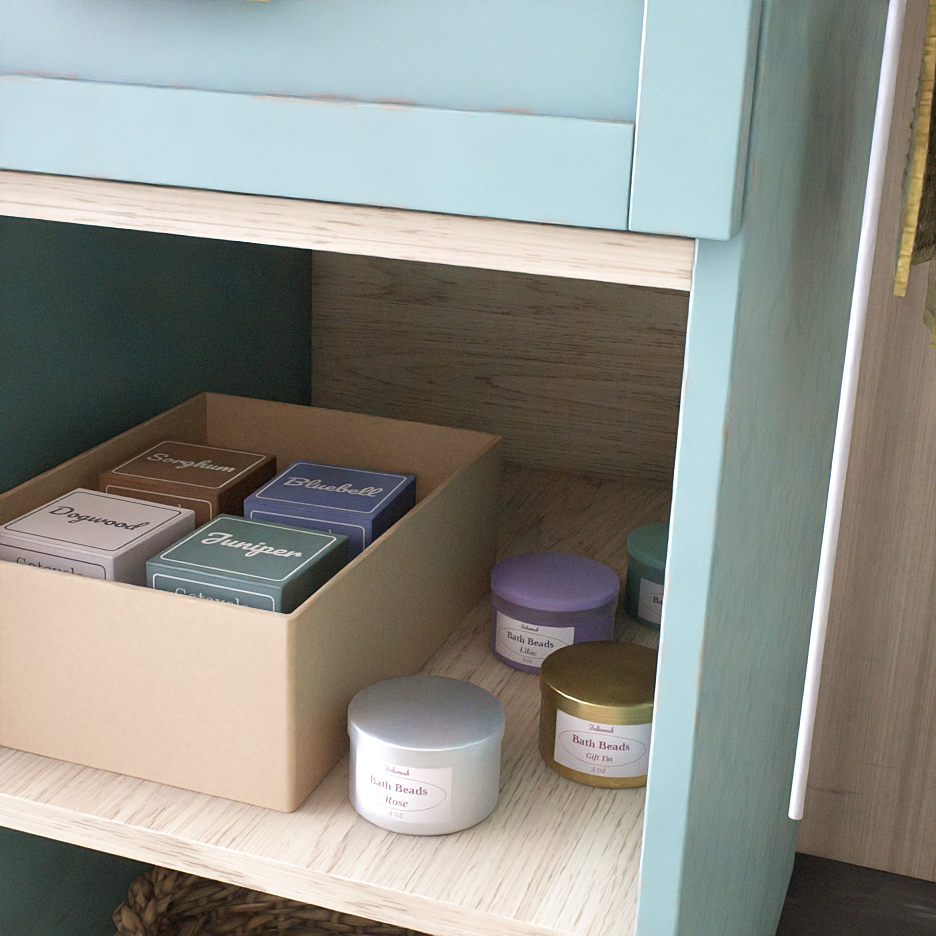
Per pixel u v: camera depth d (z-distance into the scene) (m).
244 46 0.544
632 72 0.501
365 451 0.973
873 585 1.148
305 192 0.544
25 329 0.857
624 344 1.141
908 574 1.137
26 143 0.577
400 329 1.199
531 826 0.706
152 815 0.702
